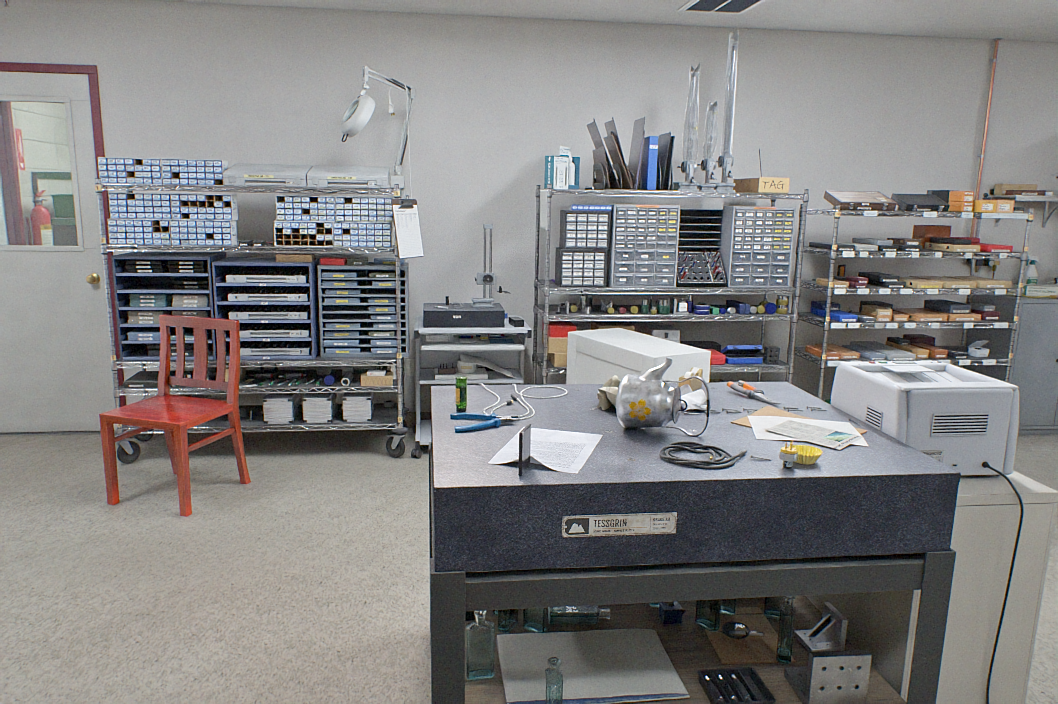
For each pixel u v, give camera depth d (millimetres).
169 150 4620
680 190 4453
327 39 4606
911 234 5296
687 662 2205
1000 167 5279
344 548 3369
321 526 3586
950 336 5482
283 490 4009
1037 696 2441
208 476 4186
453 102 4763
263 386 4365
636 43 4826
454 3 4383
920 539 1859
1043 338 5072
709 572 1804
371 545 3402
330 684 2437
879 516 1833
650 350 3843
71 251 4665
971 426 2119
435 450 1927
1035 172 5317
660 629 2371
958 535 2068
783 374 5384
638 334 4286
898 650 2155
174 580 3067
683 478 1765
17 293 4674
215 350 4298
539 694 2027
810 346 4839
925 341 4955
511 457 1884
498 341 4598
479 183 4878
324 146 4722
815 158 5109
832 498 1808
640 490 1745
